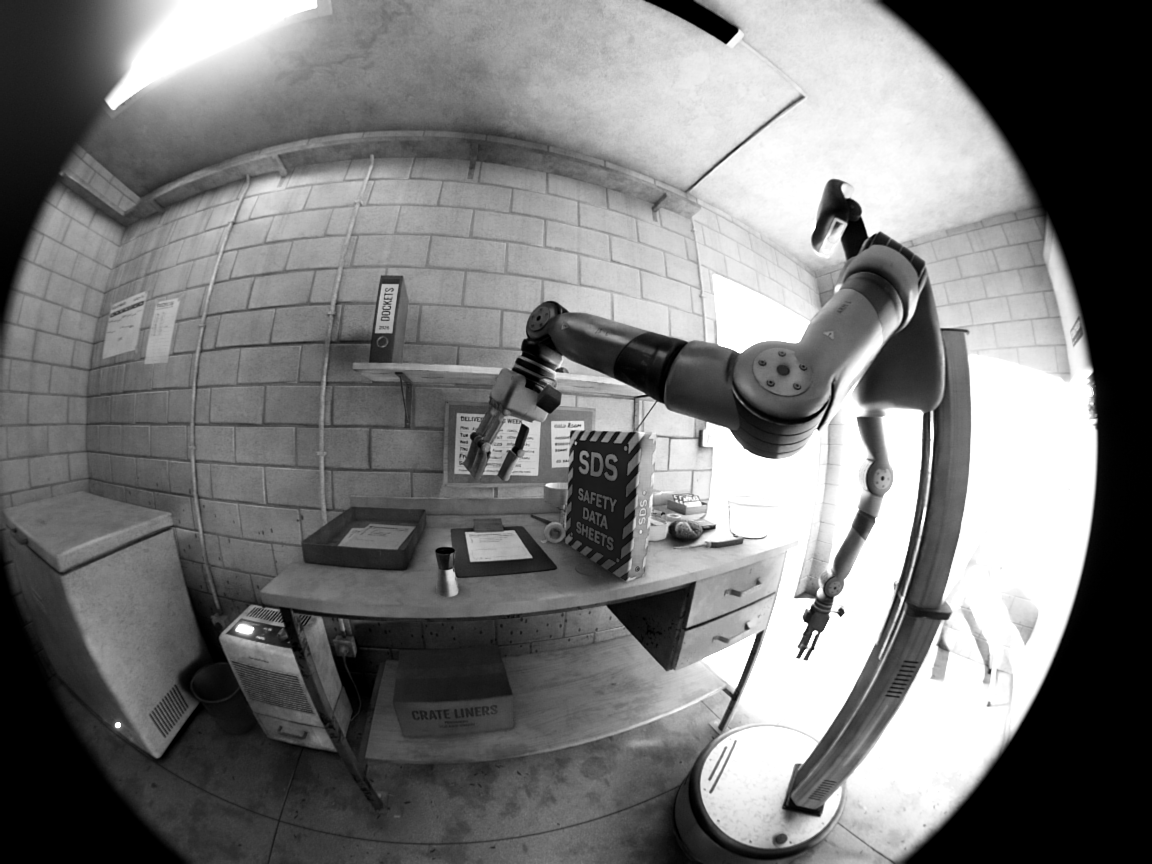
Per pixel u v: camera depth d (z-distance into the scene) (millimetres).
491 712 712
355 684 952
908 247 839
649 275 1226
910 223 689
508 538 824
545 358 424
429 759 567
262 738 516
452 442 1027
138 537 443
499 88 724
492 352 1066
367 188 885
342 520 767
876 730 205
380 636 987
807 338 209
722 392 242
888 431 1233
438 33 419
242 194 686
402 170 915
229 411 799
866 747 202
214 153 528
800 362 202
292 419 882
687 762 682
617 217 1176
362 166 863
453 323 1023
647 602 800
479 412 1046
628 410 1218
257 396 835
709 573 627
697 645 661
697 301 1303
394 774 605
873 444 486
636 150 1045
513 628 1131
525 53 554
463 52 526
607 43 486
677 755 726
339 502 943
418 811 479
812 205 1027
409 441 1003
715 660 1262
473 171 991
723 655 1289
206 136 403
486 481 1063
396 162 903
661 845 360
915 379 250
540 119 904
